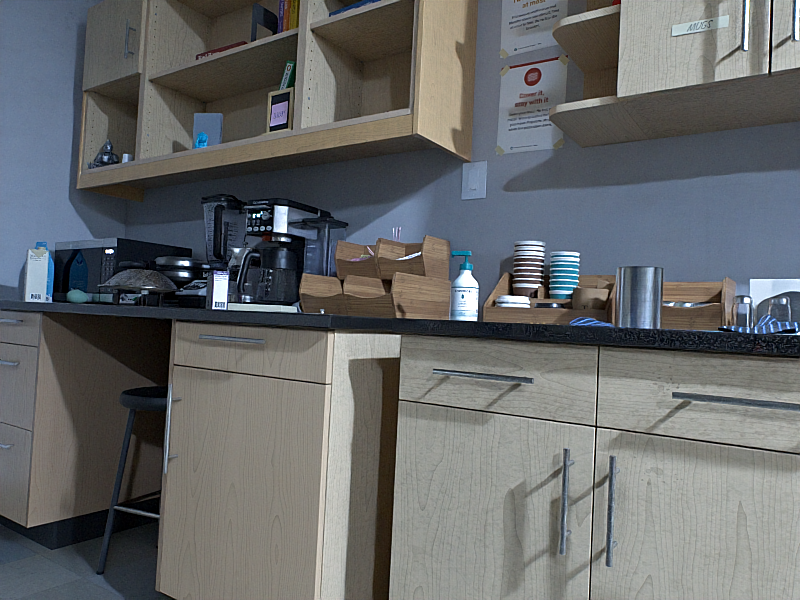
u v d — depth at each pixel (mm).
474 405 1255
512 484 1198
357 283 1825
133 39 2524
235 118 2629
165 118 2577
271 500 1484
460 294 1473
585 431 1124
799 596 926
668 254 1616
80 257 2592
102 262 2468
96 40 2692
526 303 1627
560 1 1828
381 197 2169
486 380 1243
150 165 2433
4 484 2268
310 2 1998
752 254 1506
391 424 1627
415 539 1317
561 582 1133
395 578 1340
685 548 1018
